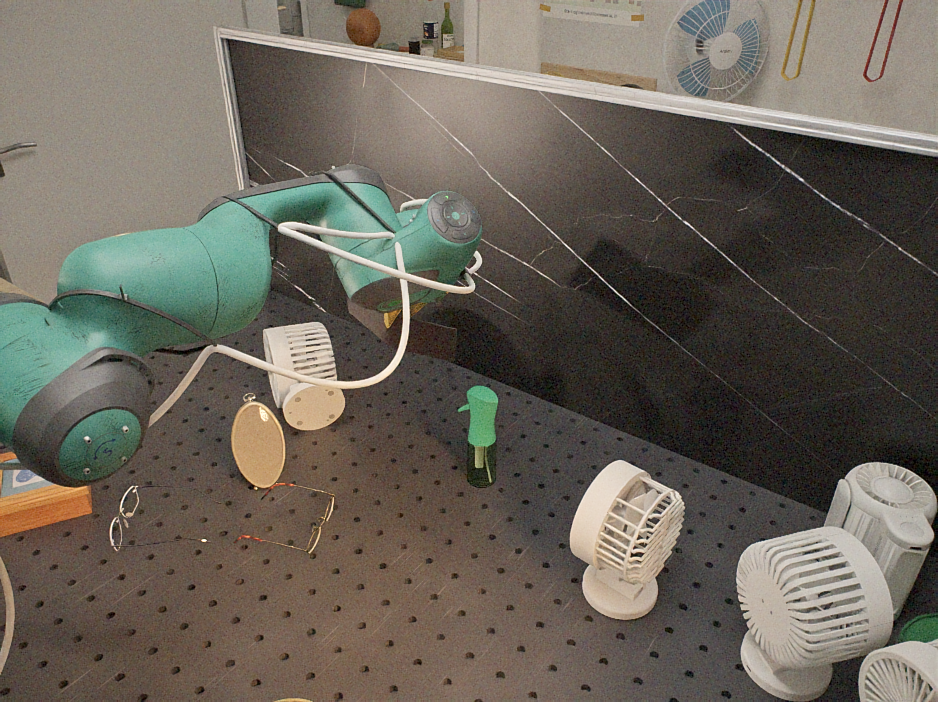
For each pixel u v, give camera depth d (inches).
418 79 55.01
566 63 85.78
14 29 89.45
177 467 54.12
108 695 39.06
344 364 65.61
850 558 36.22
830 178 41.43
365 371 64.70
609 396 57.10
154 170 109.99
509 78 49.86
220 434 57.33
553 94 49.13
